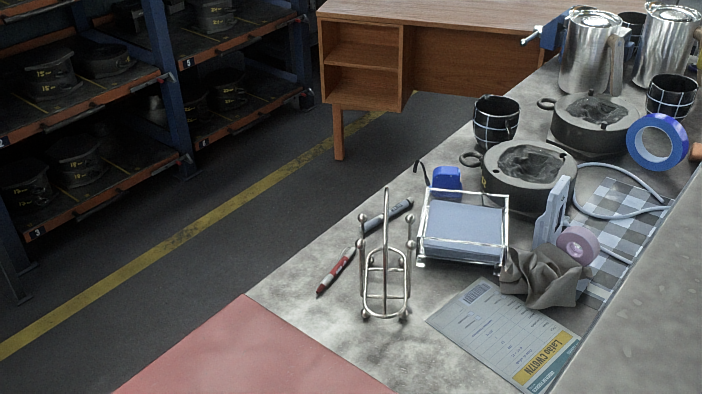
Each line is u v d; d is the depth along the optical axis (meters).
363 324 1.005
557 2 2.556
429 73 2.804
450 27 2.416
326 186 2.841
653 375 0.168
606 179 1.307
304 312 1.030
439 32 2.681
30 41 2.759
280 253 2.480
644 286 0.195
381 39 2.784
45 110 2.310
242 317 0.976
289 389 0.866
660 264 0.202
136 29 2.883
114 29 2.944
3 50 2.685
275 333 0.948
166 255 2.490
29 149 2.864
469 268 1.103
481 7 2.536
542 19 2.412
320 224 2.621
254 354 0.917
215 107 3.111
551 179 1.201
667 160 1.290
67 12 2.903
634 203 1.239
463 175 1.335
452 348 0.961
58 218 2.468
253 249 2.504
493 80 2.727
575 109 1.408
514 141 1.307
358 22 2.529
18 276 2.406
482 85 2.757
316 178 2.895
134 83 2.513
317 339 0.983
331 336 0.987
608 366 0.171
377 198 1.277
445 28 2.428
